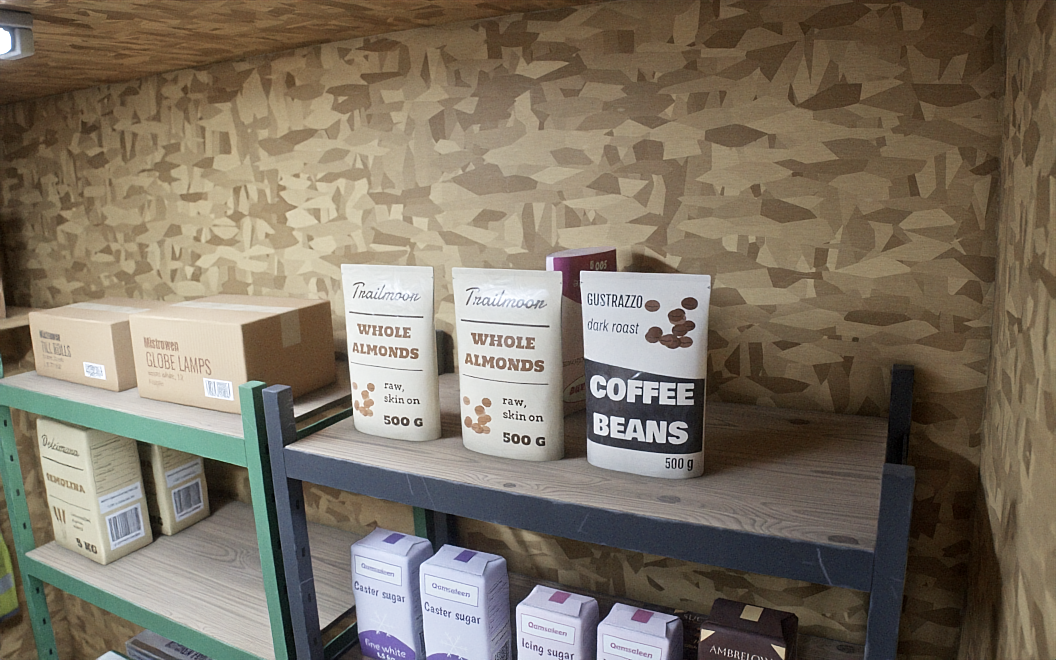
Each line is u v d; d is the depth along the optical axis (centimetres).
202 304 133.5
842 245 106.3
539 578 140.2
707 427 106.0
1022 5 77.4
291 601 109.2
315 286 153.4
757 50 107.0
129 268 181.8
